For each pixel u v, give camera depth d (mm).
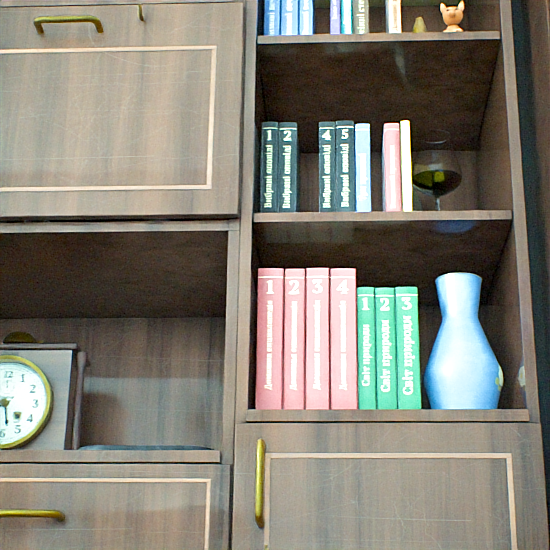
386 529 1586
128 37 1896
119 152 1821
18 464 1649
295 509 1603
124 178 1804
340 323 1794
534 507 1586
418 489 1604
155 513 1612
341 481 1614
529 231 1919
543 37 1771
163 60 1877
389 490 1605
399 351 1781
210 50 1878
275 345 1785
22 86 1874
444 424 1635
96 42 1896
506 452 1615
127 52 1886
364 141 1928
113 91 1861
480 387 1766
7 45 1904
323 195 1897
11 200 1801
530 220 1908
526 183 1946
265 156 1926
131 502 1620
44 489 1633
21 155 1828
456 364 1774
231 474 1638
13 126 1848
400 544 1578
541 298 1808
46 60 1889
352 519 1594
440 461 1616
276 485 1617
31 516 1583
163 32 1896
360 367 1775
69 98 1861
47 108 1857
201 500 1615
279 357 1778
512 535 1573
